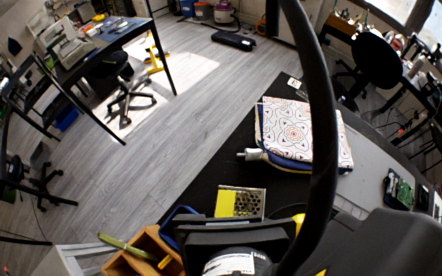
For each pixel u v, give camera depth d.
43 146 1.063
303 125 0.352
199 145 1.159
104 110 1.368
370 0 0.823
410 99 1.100
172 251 0.198
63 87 0.538
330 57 1.749
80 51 0.575
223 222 0.135
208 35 1.962
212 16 2.358
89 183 1.003
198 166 1.082
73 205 0.896
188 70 1.577
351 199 0.266
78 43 0.573
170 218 0.231
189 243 0.102
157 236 0.214
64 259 0.193
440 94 0.366
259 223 0.120
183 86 1.460
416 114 0.582
